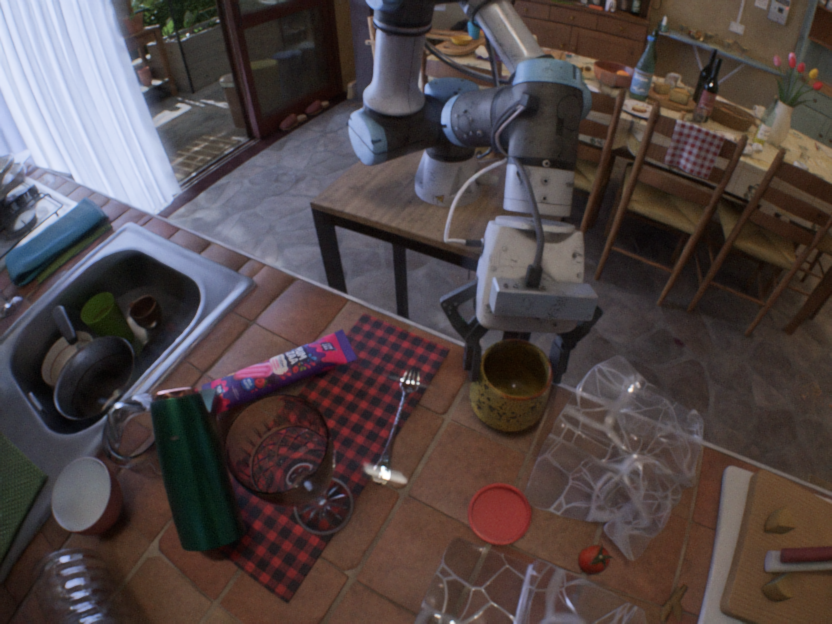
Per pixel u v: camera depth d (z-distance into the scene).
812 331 1.679
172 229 0.733
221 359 0.535
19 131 1.312
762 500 0.358
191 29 4.127
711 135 1.156
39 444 0.433
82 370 0.579
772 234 1.472
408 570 0.368
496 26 0.432
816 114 2.209
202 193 2.499
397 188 0.783
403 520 0.402
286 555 0.373
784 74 2.263
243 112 2.823
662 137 1.412
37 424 0.451
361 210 0.738
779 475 0.399
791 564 0.283
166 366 0.520
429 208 0.738
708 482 0.407
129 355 0.615
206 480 0.340
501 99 0.355
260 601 0.343
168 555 0.366
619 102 1.302
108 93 1.630
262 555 0.372
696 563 0.348
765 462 1.272
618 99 1.297
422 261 2.010
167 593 0.339
